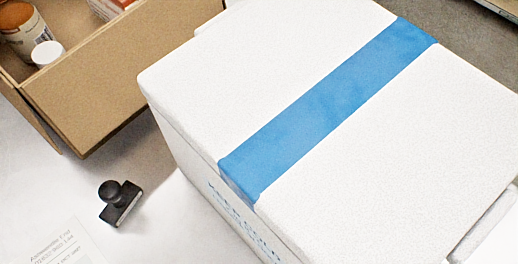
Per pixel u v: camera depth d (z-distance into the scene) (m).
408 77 0.383
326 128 0.359
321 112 0.367
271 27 0.420
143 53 0.530
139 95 0.564
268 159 0.346
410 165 0.339
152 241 0.521
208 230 0.526
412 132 0.355
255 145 0.353
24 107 0.467
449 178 0.333
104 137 0.558
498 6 1.790
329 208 0.324
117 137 0.598
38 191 0.561
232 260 0.506
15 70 0.662
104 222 0.536
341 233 0.314
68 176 0.570
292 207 0.325
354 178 0.336
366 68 0.390
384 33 0.410
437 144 0.348
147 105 0.616
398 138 0.352
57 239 0.526
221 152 0.352
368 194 0.328
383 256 0.304
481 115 0.360
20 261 0.513
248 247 0.513
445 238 0.309
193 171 0.474
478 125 0.356
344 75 0.387
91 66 0.483
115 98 0.535
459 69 0.386
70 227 0.533
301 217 0.321
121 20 0.480
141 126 0.606
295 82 0.385
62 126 0.497
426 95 0.373
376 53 0.398
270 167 0.343
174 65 0.400
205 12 0.573
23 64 0.668
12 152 0.592
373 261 0.303
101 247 0.520
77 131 0.518
